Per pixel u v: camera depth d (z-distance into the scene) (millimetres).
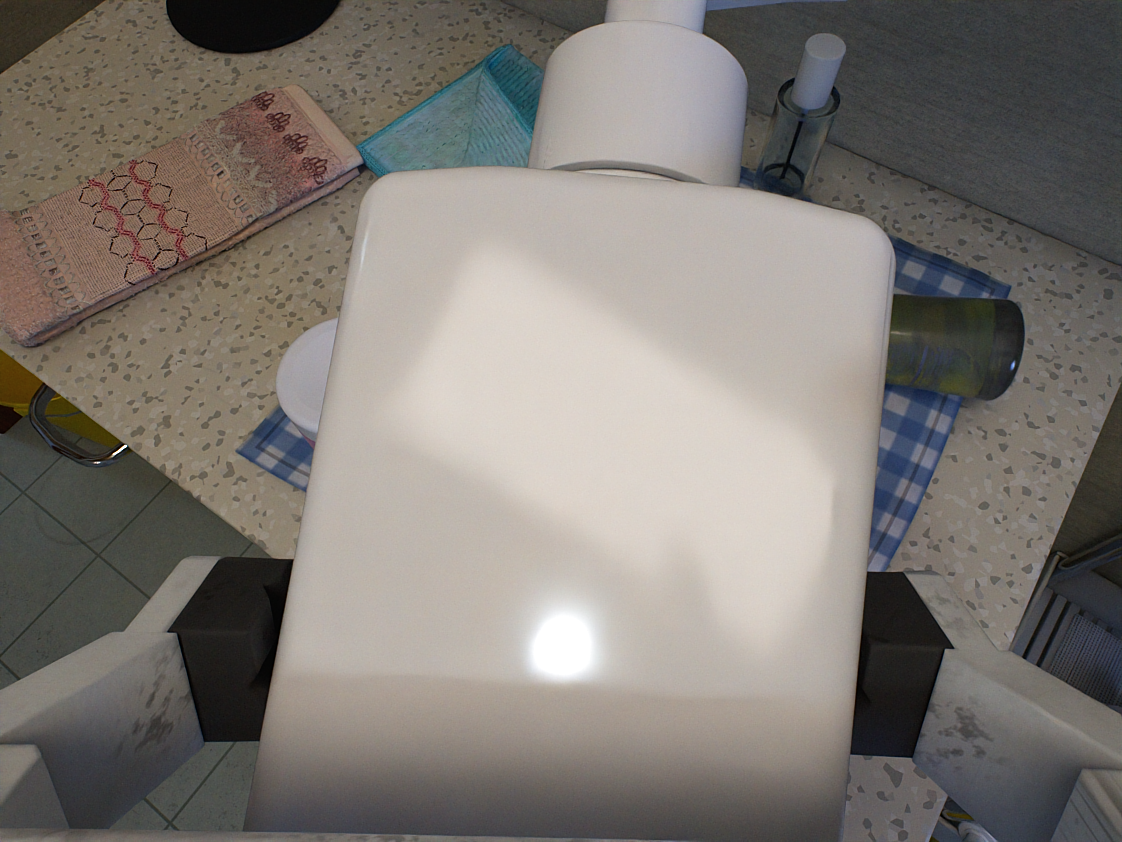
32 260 480
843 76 487
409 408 92
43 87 579
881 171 513
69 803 79
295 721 88
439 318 93
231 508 419
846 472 86
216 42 586
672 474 88
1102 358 443
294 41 594
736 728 83
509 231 94
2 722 73
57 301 466
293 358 249
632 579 87
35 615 1202
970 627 89
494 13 601
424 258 95
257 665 90
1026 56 414
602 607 87
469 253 94
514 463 90
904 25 440
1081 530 697
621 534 88
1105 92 406
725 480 87
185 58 589
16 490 1301
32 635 1188
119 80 580
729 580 86
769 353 89
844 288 89
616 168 102
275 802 87
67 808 79
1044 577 724
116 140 551
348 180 522
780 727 83
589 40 104
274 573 97
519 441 90
